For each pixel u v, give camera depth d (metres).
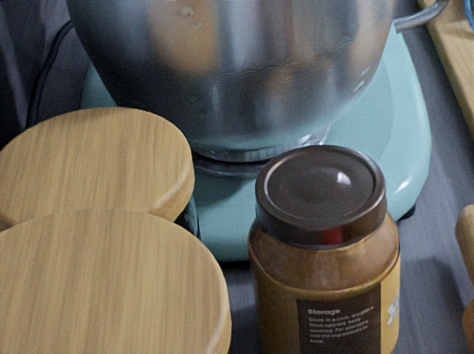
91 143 0.466
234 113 0.520
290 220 0.446
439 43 0.742
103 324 0.343
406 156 0.606
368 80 0.561
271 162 0.482
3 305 0.356
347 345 0.484
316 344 0.483
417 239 0.593
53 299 0.355
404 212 0.593
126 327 0.341
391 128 0.625
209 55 0.490
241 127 0.530
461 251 0.546
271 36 0.485
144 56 0.502
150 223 0.385
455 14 0.766
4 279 0.367
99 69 0.549
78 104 0.747
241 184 0.594
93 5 0.504
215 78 0.499
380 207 0.455
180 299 0.350
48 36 0.836
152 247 0.374
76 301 0.353
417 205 0.618
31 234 0.386
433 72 0.737
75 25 0.542
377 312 0.480
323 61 0.507
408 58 0.703
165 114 0.534
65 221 0.391
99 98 0.688
